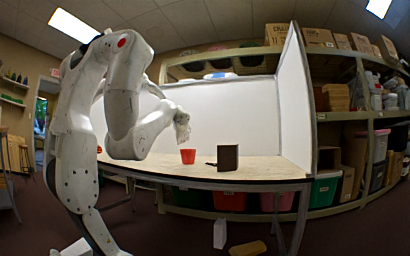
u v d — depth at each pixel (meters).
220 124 1.373
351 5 1.016
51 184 0.222
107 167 0.783
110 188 2.076
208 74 2.290
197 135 1.416
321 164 1.614
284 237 1.005
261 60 1.824
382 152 1.008
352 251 0.383
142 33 2.119
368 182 0.988
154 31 2.115
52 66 1.924
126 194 1.966
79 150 0.305
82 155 0.314
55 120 0.302
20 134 0.958
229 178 0.595
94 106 1.155
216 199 1.482
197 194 1.550
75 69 0.334
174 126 0.704
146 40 2.332
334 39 1.316
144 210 1.558
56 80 2.114
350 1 0.953
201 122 1.421
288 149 0.966
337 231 0.800
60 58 2.107
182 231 1.210
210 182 0.598
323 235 0.843
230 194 1.446
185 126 0.685
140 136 0.332
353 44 1.255
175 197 1.598
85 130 0.336
